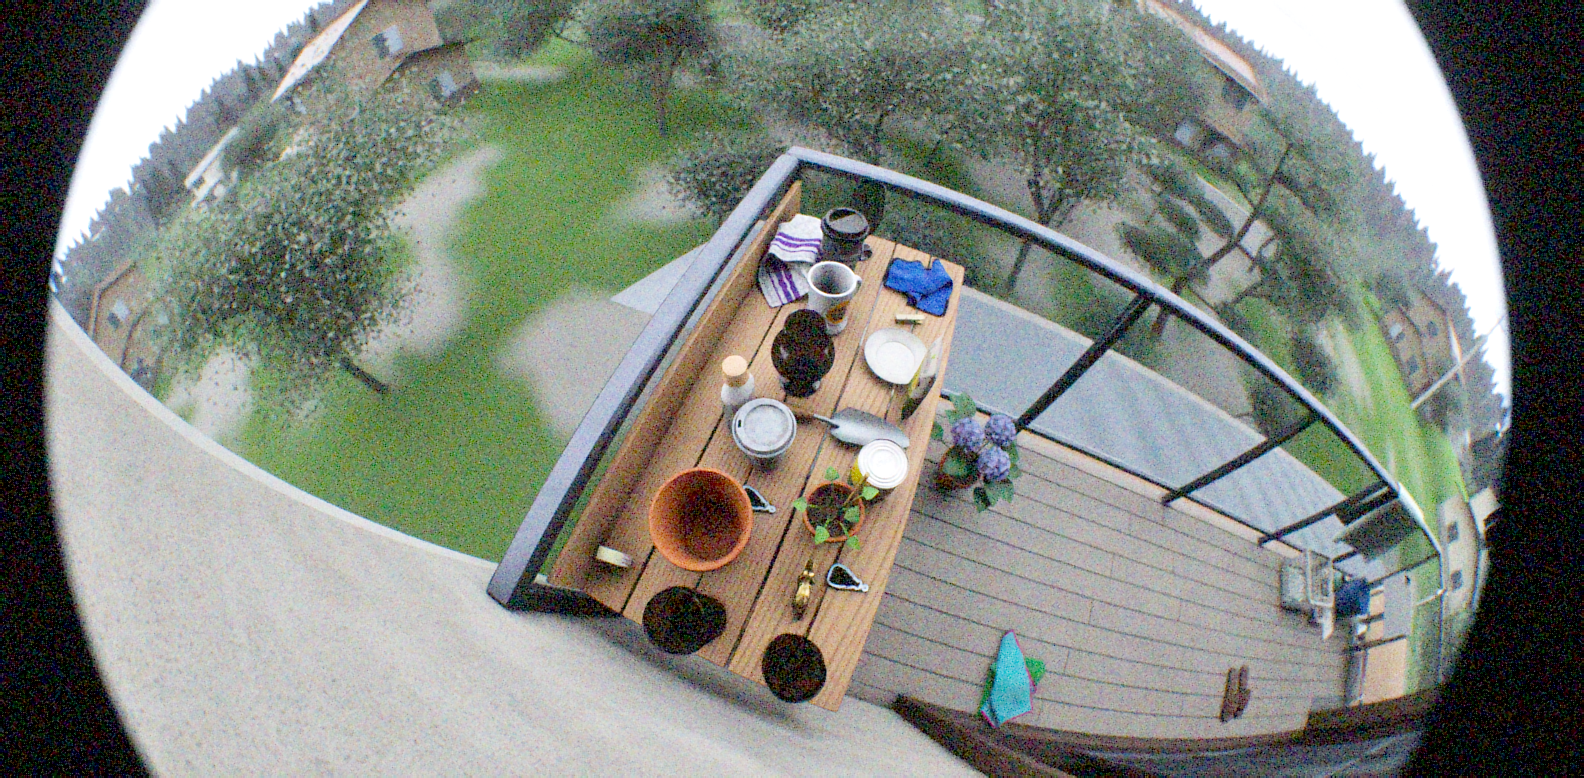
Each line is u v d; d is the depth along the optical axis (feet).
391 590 0.841
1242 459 3.018
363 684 0.415
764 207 2.675
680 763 0.903
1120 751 2.774
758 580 1.954
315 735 0.220
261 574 0.379
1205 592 3.598
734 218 2.555
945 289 2.881
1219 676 2.923
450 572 1.369
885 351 2.608
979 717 3.278
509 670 0.923
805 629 1.835
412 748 0.370
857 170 2.889
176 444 0.295
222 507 0.376
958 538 4.269
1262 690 2.542
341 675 0.383
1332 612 2.656
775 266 2.869
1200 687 2.928
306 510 0.769
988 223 2.746
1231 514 3.780
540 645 1.278
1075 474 4.601
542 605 1.703
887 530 2.079
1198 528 4.079
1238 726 2.393
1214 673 2.970
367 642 0.539
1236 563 3.711
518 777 0.489
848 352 2.624
